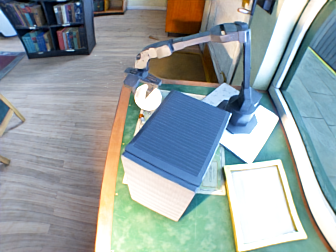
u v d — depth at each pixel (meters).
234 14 1.308
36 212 1.031
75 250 0.923
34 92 1.775
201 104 0.514
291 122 0.842
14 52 2.298
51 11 1.841
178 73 2.110
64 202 1.120
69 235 0.976
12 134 1.404
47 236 0.949
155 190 0.451
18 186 1.123
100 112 1.674
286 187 0.659
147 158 0.401
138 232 0.550
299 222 0.561
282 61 0.905
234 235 0.554
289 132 0.842
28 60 2.177
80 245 0.947
